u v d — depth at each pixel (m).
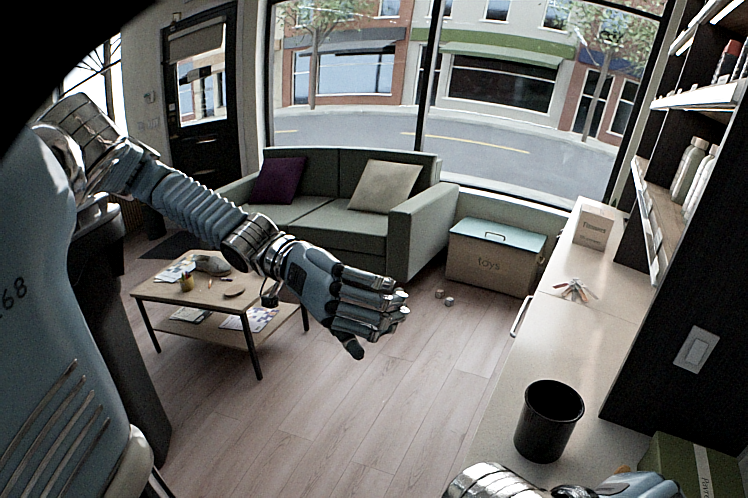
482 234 2.238
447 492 0.266
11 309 0.124
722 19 0.428
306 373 1.839
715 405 0.616
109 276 0.779
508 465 0.618
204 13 1.057
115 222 0.673
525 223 2.422
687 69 0.618
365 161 2.053
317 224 1.958
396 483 1.582
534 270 2.418
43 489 0.193
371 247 1.995
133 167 0.289
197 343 1.859
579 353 0.817
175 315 1.714
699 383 0.594
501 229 2.341
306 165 2.096
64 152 0.112
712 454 0.595
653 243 0.589
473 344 2.156
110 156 0.163
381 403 1.803
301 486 1.497
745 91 0.251
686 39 0.665
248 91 1.723
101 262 0.722
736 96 0.276
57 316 0.171
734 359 0.539
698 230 0.412
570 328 0.868
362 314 0.442
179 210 0.372
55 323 0.171
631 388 0.644
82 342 0.209
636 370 0.614
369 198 2.068
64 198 0.129
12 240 0.099
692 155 0.694
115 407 0.273
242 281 1.534
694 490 0.543
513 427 0.663
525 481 0.262
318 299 0.426
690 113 0.721
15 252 0.107
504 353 2.154
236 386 1.724
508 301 2.487
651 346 0.572
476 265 2.378
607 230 1.138
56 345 0.179
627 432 0.707
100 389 0.245
